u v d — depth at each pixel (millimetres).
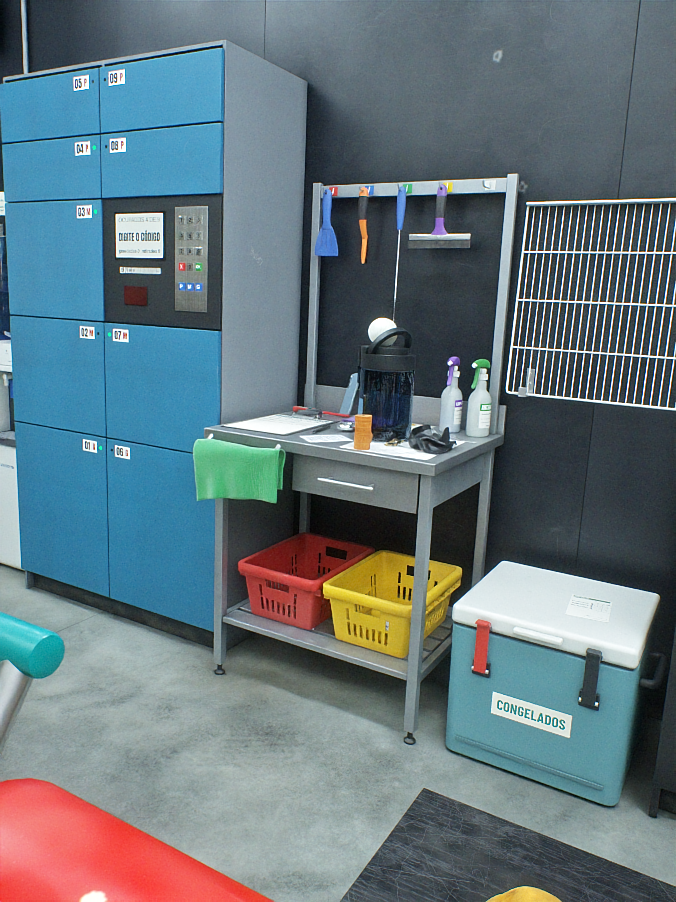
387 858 583
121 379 2455
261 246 2344
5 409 3104
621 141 1998
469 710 1918
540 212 2133
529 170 2130
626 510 2137
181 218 2224
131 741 1960
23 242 2596
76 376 2563
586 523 2201
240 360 2330
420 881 561
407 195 2291
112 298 2428
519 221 2167
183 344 2296
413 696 1972
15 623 455
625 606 1928
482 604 1900
